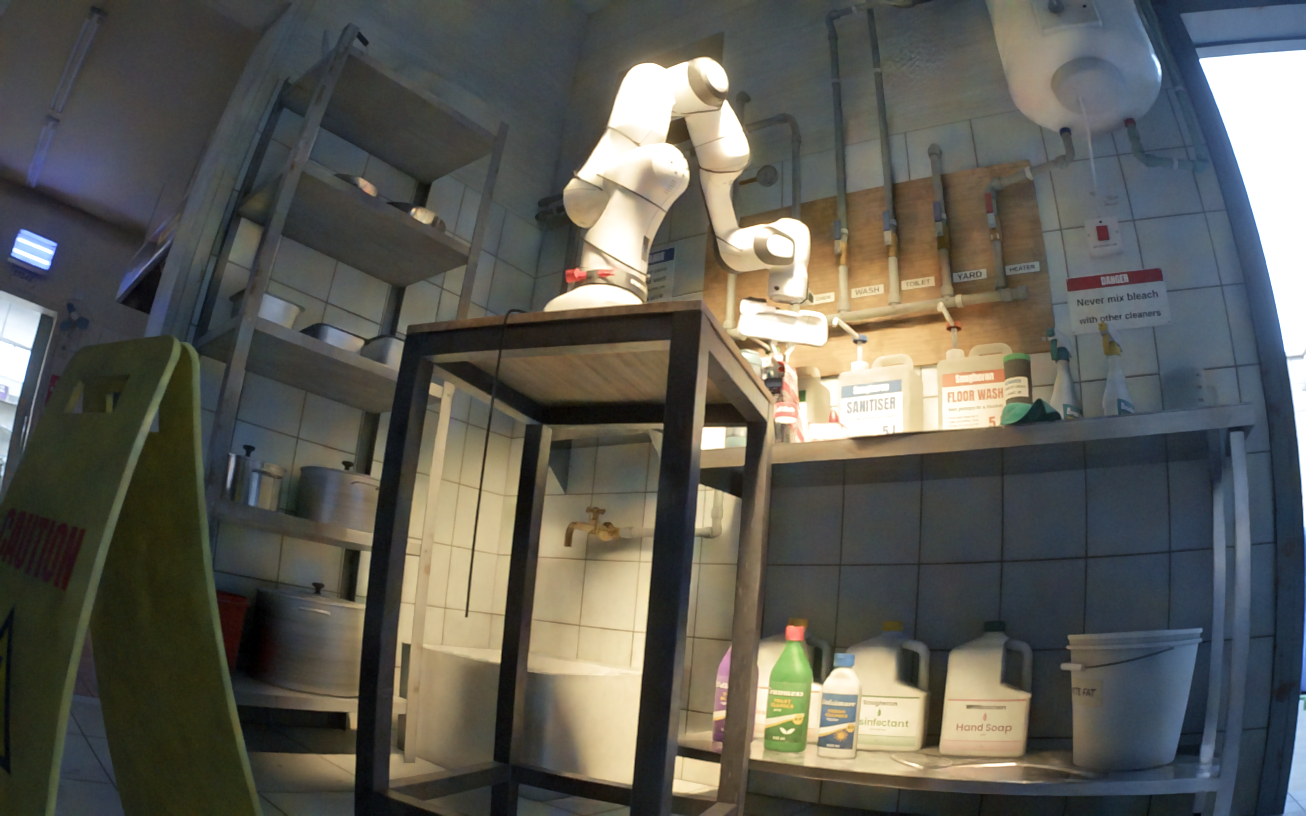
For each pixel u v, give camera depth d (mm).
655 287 2338
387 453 1040
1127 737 1014
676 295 2282
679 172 1206
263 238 1451
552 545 2308
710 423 1307
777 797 1670
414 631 1696
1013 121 1760
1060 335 1431
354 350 1713
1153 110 1514
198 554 506
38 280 4389
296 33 1839
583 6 3003
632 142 1300
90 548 401
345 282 2027
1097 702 1076
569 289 2572
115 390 543
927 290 1794
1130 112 1417
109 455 446
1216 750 1024
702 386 926
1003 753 1259
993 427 1222
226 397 1351
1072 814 1256
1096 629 1360
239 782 502
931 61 1956
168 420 517
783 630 1797
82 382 520
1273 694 1056
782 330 1664
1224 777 821
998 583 1523
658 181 1194
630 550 2131
